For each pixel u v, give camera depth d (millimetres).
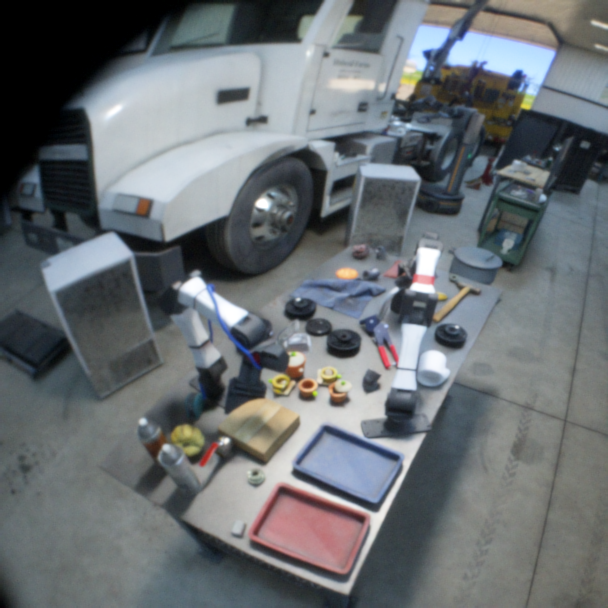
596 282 4396
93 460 1407
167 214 1484
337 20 1678
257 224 2608
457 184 4411
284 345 1246
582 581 1888
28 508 1052
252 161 1874
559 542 2020
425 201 4459
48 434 1343
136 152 1418
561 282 4112
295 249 3206
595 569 1957
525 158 5259
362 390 1256
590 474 2410
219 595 1296
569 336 3405
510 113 7545
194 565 1336
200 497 837
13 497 1026
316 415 1135
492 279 3043
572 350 3269
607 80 14239
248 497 891
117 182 1418
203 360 921
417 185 3002
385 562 1681
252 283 2719
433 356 1339
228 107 1812
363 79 2522
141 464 819
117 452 806
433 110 7137
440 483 2070
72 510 1193
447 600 1638
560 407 2748
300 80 1911
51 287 1051
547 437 2521
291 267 2997
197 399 955
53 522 1098
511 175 3782
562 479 2323
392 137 3727
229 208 1944
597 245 5377
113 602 1039
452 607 1621
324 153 2545
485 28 12680
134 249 2585
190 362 2049
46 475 1212
